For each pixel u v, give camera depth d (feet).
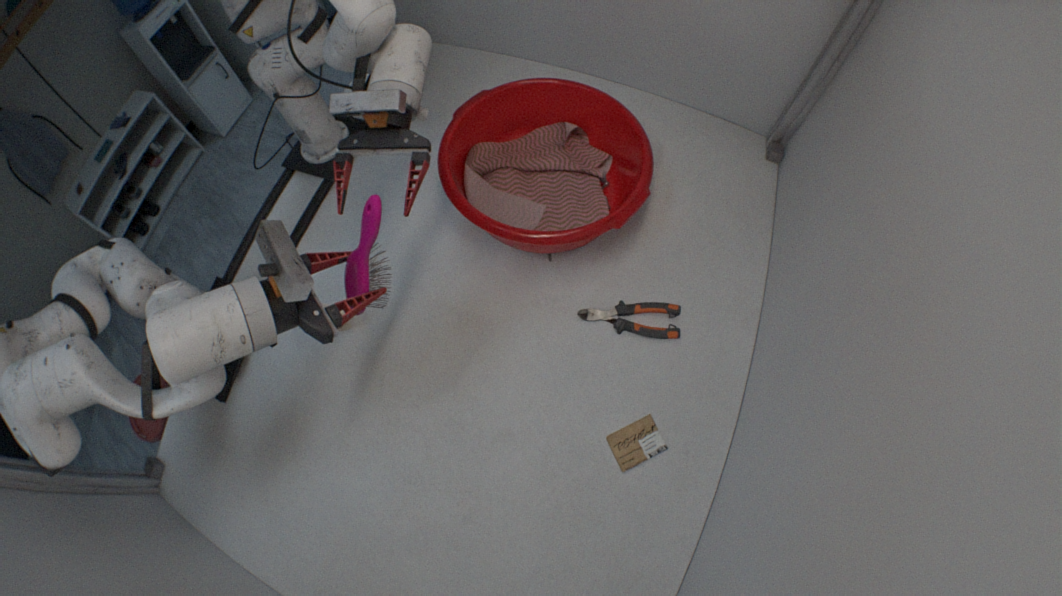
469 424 2.349
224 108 6.474
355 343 2.502
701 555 1.978
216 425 2.300
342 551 2.077
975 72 0.779
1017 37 0.506
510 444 2.312
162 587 1.255
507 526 2.157
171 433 2.259
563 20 2.782
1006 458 0.503
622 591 2.015
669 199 2.823
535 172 2.829
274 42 1.950
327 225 2.776
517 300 2.589
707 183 2.872
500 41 3.184
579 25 2.780
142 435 4.100
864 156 1.639
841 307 1.603
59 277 1.224
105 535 1.237
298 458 2.258
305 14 1.846
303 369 2.443
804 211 2.278
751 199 2.834
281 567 2.010
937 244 1.014
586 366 2.456
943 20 0.924
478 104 2.561
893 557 0.752
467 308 2.574
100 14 3.398
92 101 4.181
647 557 2.082
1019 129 0.591
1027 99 0.530
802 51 2.173
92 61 3.769
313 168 2.843
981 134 0.786
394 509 2.178
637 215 2.780
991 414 0.609
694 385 2.410
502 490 2.226
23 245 3.523
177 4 4.212
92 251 1.456
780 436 1.764
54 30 2.582
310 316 1.314
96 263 1.479
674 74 2.886
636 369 2.447
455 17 3.050
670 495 2.201
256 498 2.155
